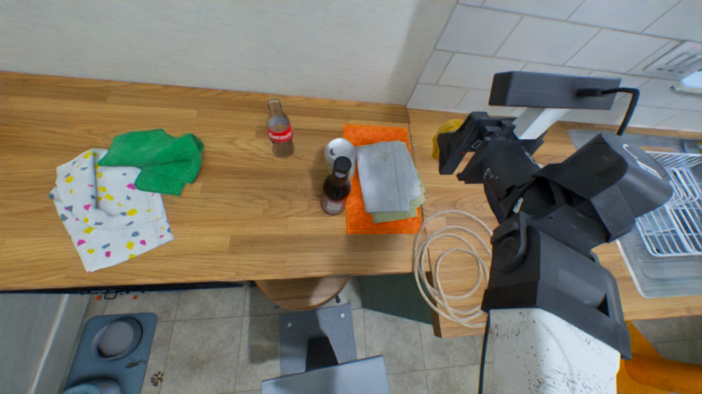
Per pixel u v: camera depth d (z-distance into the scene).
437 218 0.621
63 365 1.048
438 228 0.611
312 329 1.258
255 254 0.517
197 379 1.118
